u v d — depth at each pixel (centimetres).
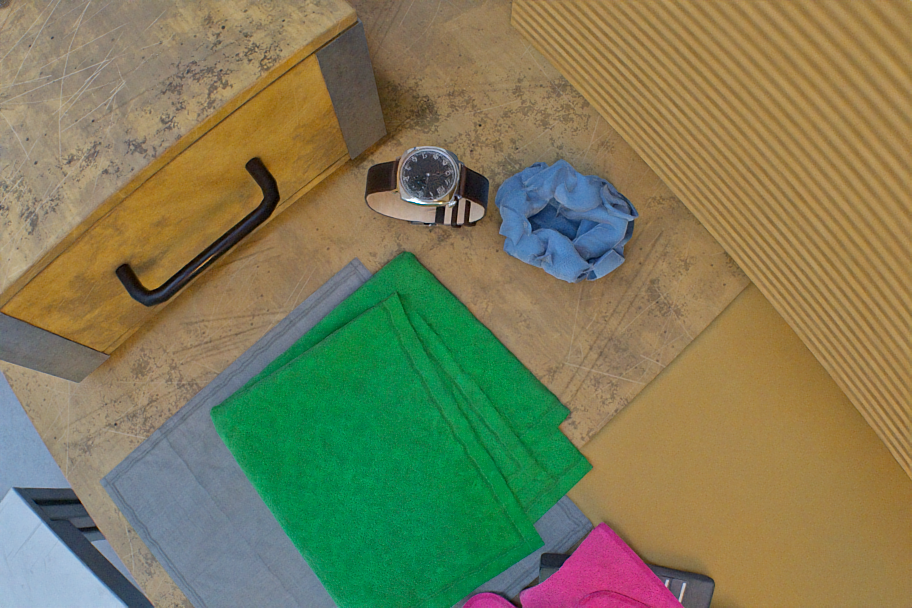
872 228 22.6
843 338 28.6
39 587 58.0
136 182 39.3
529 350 55.1
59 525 61.6
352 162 58.2
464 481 51.9
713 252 56.4
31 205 38.5
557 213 56.2
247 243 57.0
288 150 48.5
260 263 56.6
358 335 53.5
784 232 27.5
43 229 38.2
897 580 50.9
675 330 55.2
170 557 52.0
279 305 55.9
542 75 59.6
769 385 54.2
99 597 57.9
